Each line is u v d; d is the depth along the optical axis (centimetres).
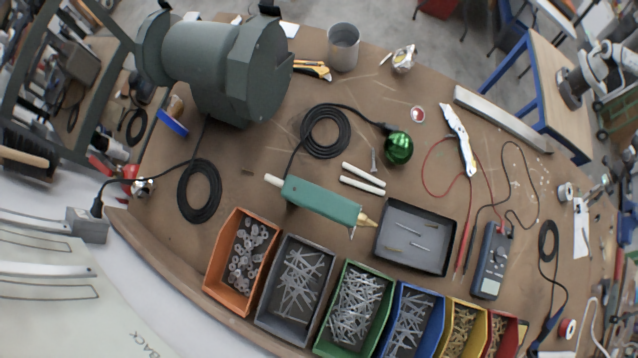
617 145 117.7
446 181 46.2
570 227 39.6
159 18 34.8
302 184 33.2
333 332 39.9
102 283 21.9
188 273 42.1
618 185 108.5
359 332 39.9
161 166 52.1
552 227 40.3
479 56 151.3
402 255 43.6
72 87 54.1
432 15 160.9
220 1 183.4
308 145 49.4
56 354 6.5
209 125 53.1
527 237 41.4
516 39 129.6
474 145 47.2
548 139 132.4
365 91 51.7
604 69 28.3
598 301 30.7
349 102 51.4
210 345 29.3
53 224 17.5
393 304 39.4
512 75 146.2
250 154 50.6
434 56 153.0
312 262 44.1
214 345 29.9
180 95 56.1
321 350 34.9
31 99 53.3
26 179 20.5
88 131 51.0
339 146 49.0
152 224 49.1
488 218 43.6
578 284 35.1
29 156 18.4
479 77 147.3
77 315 13.1
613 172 25.0
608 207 37.2
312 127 49.9
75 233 25.0
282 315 42.0
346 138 49.2
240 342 34.5
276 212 47.6
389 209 45.7
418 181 46.7
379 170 47.8
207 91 45.9
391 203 45.3
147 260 38.3
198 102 50.1
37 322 6.5
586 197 35.1
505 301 39.0
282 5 173.3
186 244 47.5
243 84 31.0
